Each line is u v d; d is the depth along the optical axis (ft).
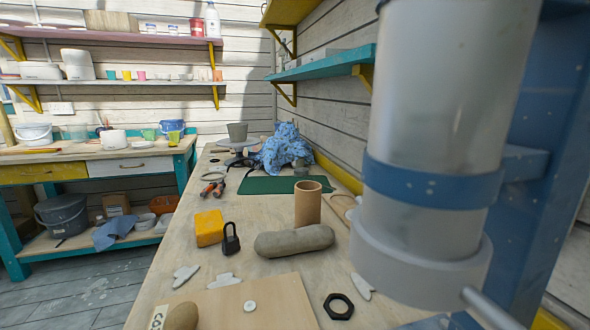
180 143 5.759
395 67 0.453
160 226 5.751
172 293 1.430
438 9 0.382
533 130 0.624
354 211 0.688
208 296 1.364
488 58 0.379
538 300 0.755
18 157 4.570
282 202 2.575
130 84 6.051
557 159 0.585
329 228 1.801
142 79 5.886
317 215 1.949
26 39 5.458
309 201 1.877
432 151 0.437
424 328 1.197
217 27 5.948
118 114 6.356
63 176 4.813
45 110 5.921
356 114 2.701
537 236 0.650
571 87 0.548
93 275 5.304
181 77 6.036
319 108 3.825
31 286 5.007
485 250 0.523
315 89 3.939
